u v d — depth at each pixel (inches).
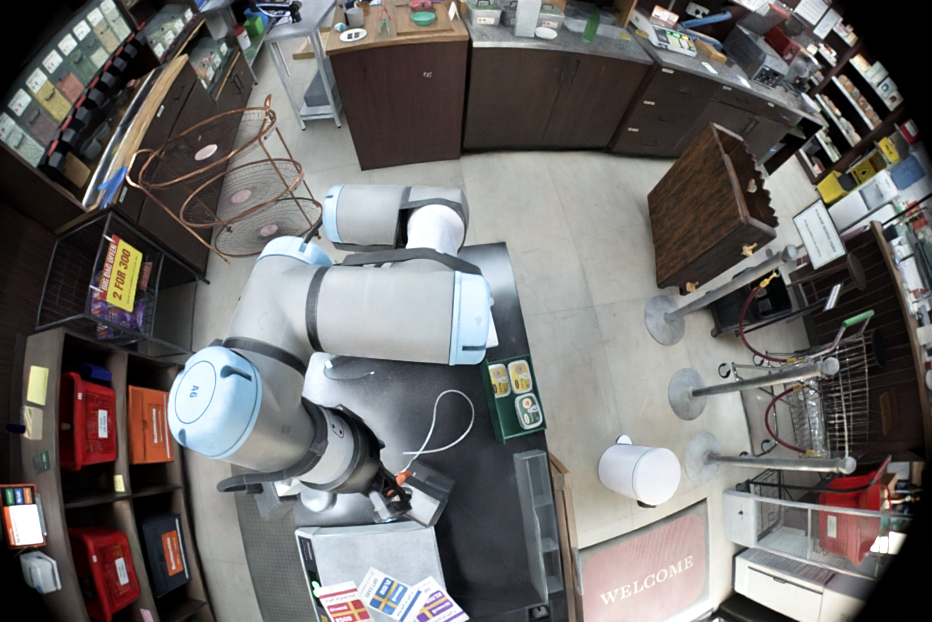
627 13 50.96
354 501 26.17
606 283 71.72
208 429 5.18
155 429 50.13
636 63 52.67
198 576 45.60
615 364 66.29
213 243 72.41
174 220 54.85
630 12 50.08
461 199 14.47
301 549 23.12
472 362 8.50
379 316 7.73
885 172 52.44
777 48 46.95
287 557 52.33
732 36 51.41
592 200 78.50
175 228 55.29
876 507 24.02
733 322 60.15
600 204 78.26
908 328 30.42
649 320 68.37
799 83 58.40
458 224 13.63
